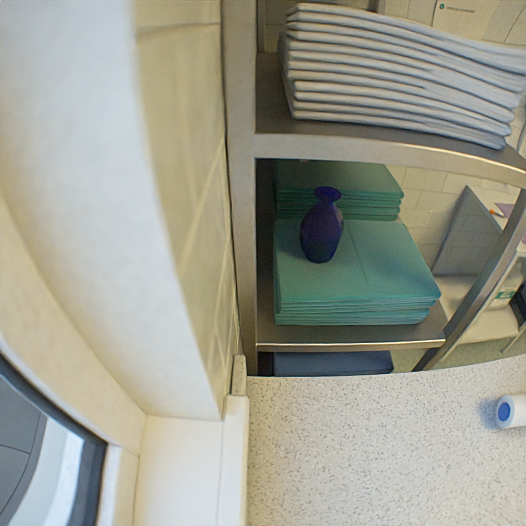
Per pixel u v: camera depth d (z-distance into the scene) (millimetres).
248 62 217
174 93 112
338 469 320
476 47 203
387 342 508
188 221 151
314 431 357
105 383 196
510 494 260
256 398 391
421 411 367
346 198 646
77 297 144
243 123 255
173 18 92
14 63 62
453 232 1309
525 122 881
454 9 652
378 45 227
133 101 79
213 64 186
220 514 204
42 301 132
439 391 386
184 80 124
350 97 270
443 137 292
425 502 269
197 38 134
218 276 254
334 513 277
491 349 1393
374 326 533
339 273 512
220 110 232
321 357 690
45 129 81
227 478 230
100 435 193
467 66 223
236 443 254
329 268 520
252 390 399
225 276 300
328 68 253
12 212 105
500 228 934
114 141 88
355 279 502
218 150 240
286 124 283
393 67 242
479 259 1461
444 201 1224
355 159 278
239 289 409
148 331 163
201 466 237
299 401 388
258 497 296
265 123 285
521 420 293
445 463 305
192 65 134
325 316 513
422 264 529
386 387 398
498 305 1318
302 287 489
